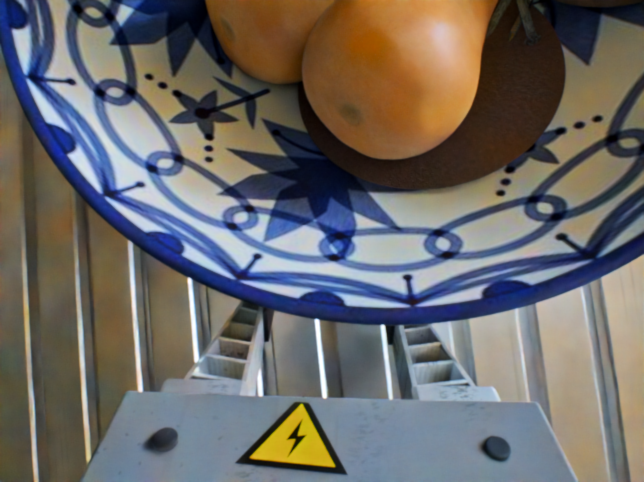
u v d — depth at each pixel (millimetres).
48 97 171
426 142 168
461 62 153
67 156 161
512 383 235
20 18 174
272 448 105
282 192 198
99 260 269
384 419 114
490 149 192
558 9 211
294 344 251
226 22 194
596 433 228
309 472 100
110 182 166
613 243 140
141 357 264
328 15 160
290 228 182
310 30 183
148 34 212
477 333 240
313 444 106
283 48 187
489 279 149
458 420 113
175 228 165
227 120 217
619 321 232
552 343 235
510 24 211
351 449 106
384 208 193
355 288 155
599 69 190
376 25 146
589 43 197
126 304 265
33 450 264
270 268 161
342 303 147
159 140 193
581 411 230
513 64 204
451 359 155
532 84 198
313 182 206
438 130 163
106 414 260
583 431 229
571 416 230
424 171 196
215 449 105
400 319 141
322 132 216
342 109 169
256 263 162
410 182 196
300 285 155
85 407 263
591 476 227
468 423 112
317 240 178
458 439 108
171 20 221
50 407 265
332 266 166
